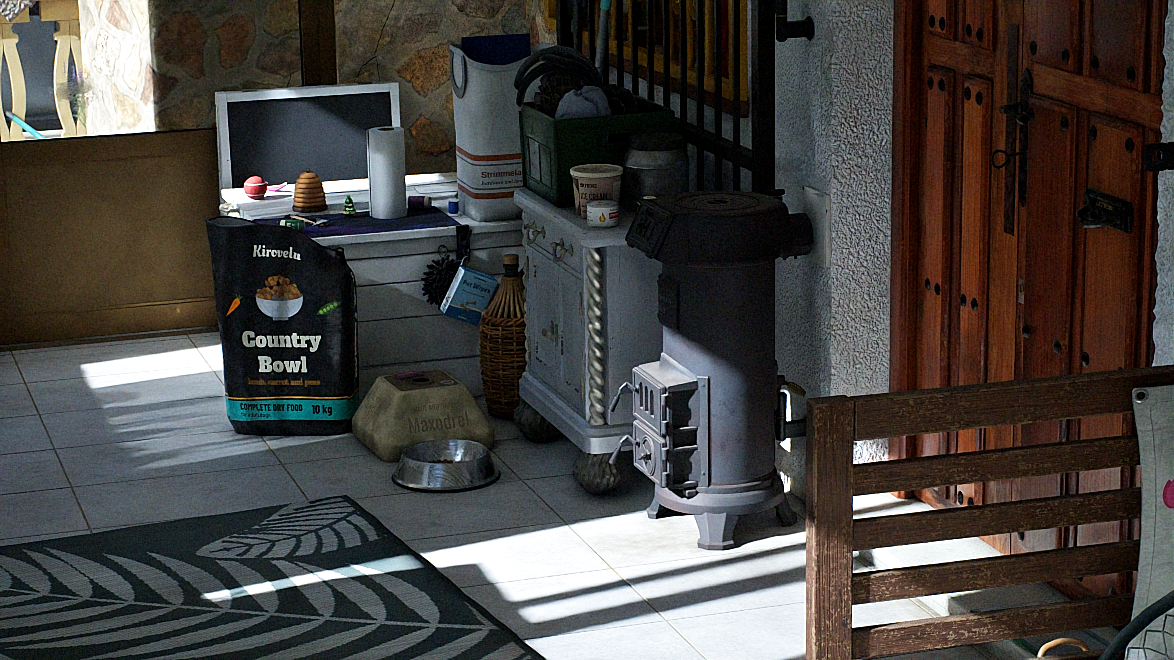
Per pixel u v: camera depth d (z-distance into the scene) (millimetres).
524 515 5707
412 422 6132
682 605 5129
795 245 5474
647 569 5342
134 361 7094
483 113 6529
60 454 6232
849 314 5534
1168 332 4179
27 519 5741
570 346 5886
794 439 5794
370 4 7329
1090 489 4809
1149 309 4569
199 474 6051
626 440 5613
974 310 5203
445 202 6861
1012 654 4753
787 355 5784
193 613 5121
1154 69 4470
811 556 3406
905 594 3458
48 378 6932
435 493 5875
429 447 6064
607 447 5789
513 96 6542
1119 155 4590
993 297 5157
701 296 5380
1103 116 4653
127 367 7032
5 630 5046
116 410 6608
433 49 7417
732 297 5376
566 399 5961
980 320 5193
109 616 5113
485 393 6479
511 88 6535
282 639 4971
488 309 6437
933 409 3401
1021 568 3501
